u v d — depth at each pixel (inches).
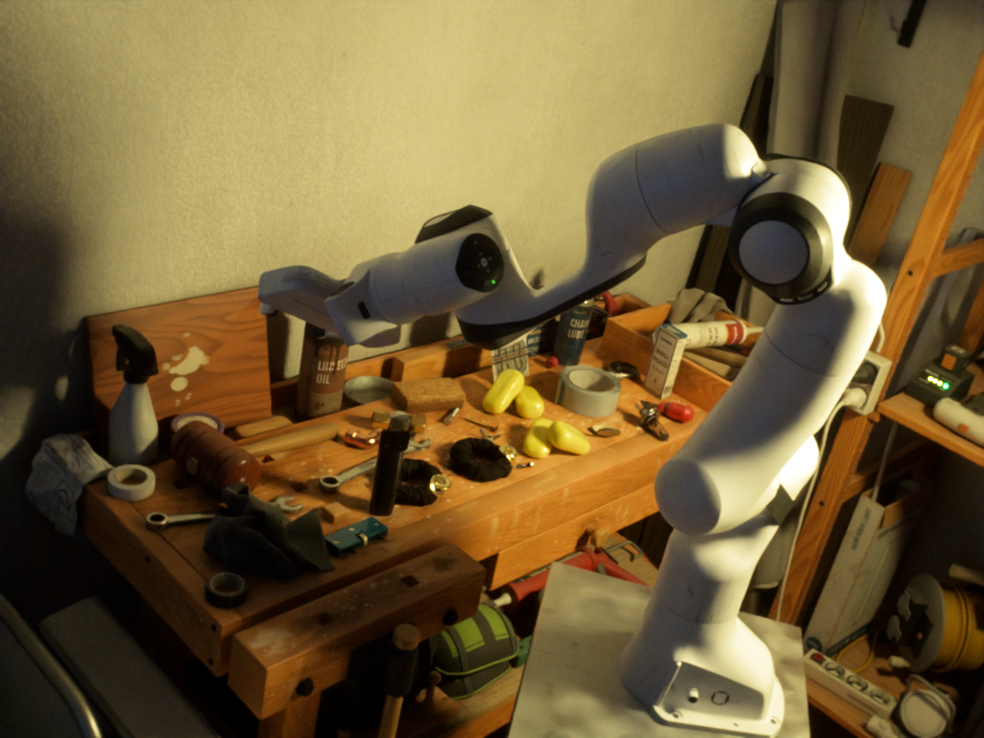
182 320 67.80
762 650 58.46
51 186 58.85
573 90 84.80
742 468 50.10
